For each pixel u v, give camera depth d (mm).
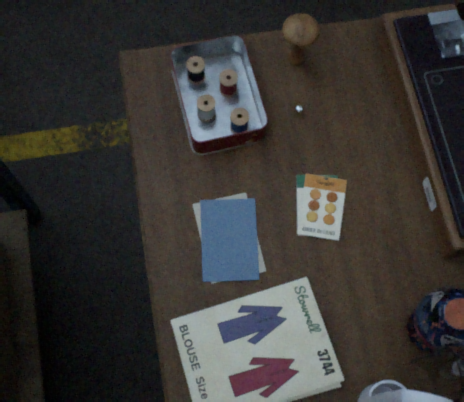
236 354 1037
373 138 1173
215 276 1093
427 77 1127
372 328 1078
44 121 1951
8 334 1547
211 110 1135
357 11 2079
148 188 1138
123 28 2045
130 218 1872
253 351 1039
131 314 1795
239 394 1020
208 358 1035
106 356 1762
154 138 1165
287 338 1046
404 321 1082
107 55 2017
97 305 1800
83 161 1917
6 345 1514
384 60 1207
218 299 1087
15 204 1689
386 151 1167
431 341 957
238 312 1057
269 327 1050
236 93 1190
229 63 1207
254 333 1047
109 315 1793
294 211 1132
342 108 1188
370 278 1101
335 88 1200
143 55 1211
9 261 1626
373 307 1088
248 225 1119
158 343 1064
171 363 1056
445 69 1132
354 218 1130
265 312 1057
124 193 1892
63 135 1938
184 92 1189
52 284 1814
